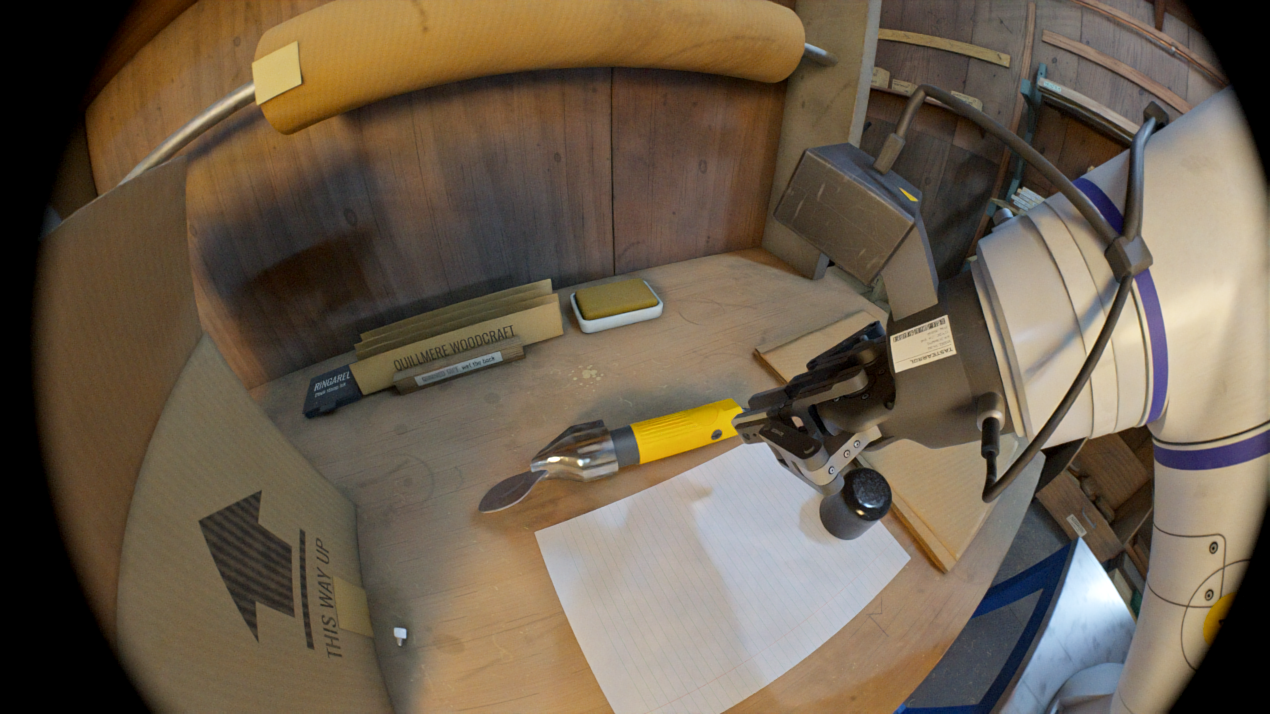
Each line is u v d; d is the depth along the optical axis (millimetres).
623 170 508
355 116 271
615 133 463
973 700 437
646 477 330
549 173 458
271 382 366
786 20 301
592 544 274
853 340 209
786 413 190
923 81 1269
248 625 58
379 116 290
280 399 345
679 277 622
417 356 390
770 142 590
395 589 210
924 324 116
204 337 104
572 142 444
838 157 108
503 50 229
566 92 393
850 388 155
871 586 235
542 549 266
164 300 58
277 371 372
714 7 263
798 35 315
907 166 1615
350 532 227
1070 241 57
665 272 634
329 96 170
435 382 400
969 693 466
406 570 227
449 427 357
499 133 388
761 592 243
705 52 308
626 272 631
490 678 172
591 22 236
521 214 475
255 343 326
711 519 297
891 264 119
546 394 405
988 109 1018
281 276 315
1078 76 471
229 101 107
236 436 120
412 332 412
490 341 432
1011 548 850
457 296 499
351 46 146
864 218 102
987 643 588
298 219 295
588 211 524
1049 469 954
